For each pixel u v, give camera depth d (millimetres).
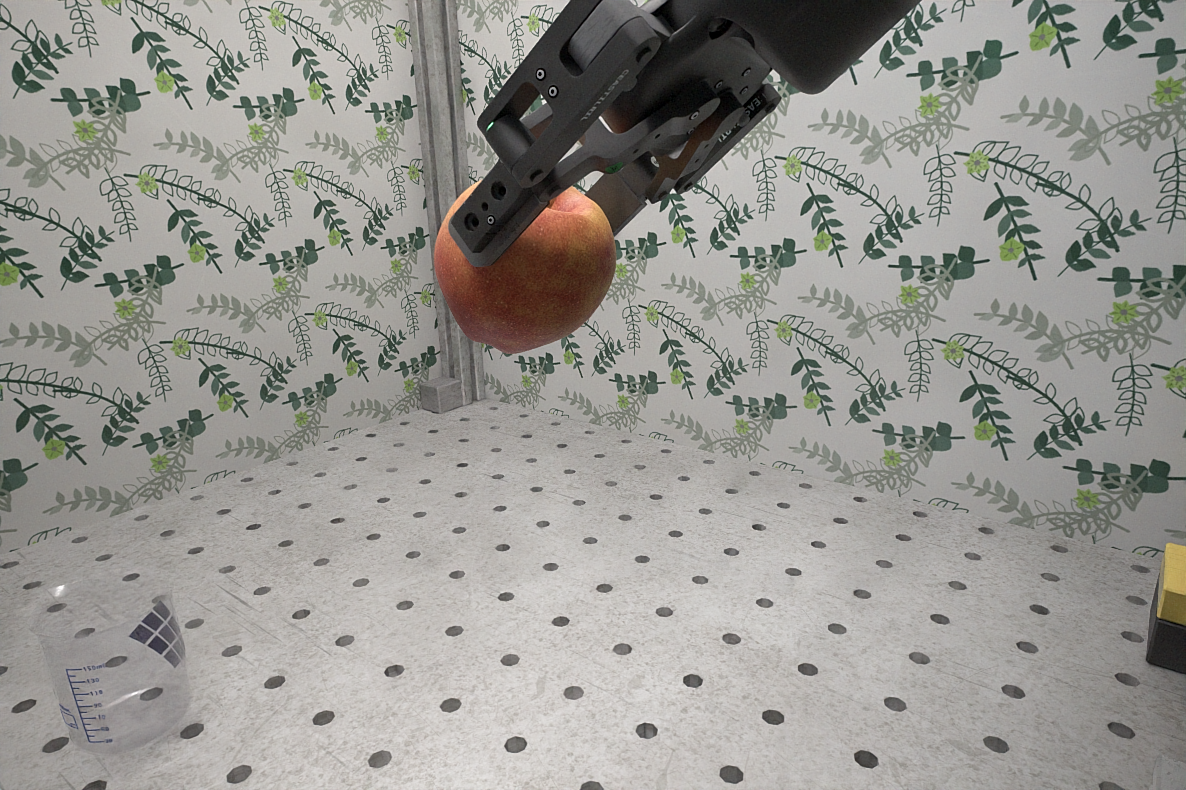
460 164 897
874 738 404
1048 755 390
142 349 684
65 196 617
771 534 623
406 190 888
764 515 656
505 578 568
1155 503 562
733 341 747
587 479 739
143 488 706
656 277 783
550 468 768
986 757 389
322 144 792
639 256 790
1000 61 549
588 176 803
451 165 886
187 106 680
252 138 732
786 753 396
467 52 861
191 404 728
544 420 910
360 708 437
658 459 783
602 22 201
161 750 409
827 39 220
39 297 615
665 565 580
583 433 863
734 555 604
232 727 425
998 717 417
